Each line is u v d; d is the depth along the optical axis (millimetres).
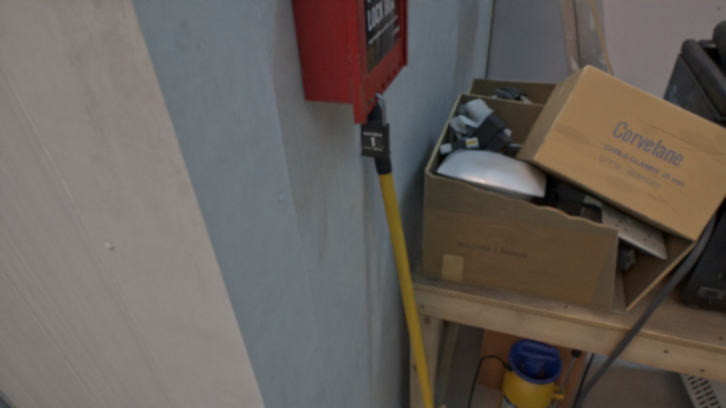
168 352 570
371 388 1120
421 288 1159
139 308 529
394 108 932
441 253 1117
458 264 1119
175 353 565
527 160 971
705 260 964
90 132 381
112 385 706
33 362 766
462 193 999
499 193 973
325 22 484
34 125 399
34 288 598
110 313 566
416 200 1296
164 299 498
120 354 628
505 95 1418
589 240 962
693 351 998
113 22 309
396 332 1312
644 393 1893
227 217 431
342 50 496
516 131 1325
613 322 1030
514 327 1134
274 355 572
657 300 934
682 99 1201
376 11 533
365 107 547
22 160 440
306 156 578
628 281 1086
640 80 2399
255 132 454
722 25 1187
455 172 981
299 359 651
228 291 452
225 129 408
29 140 418
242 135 434
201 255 429
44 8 321
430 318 1217
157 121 348
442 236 1086
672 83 1296
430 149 1381
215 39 377
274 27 463
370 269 945
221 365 543
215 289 454
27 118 401
